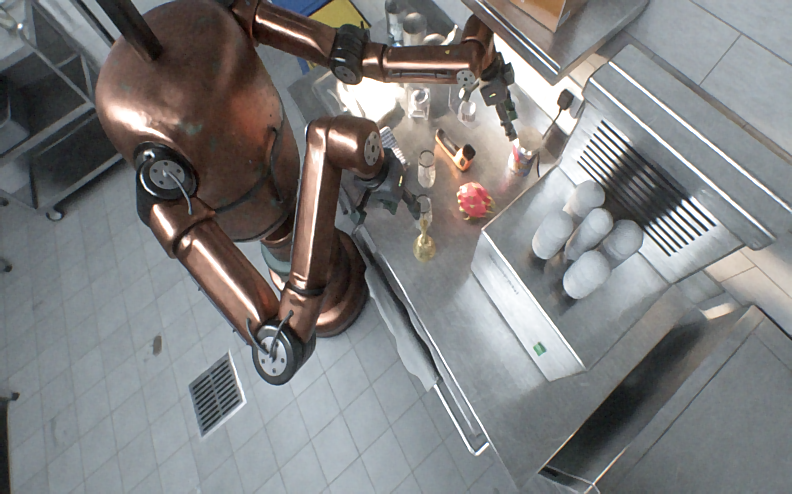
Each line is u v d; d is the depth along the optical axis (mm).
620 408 817
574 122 959
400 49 836
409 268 1017
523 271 732
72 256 2321
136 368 1967
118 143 687
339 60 851
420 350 986
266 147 843
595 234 602
